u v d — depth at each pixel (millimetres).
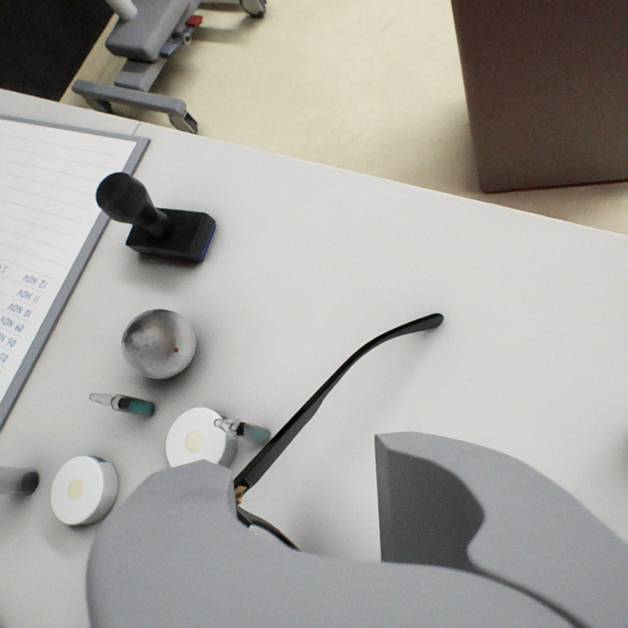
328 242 312
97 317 362
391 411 265
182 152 385
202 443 283
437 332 270
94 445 327
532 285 260
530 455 235
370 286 293
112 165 404
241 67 1743
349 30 1617
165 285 348
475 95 954
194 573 73
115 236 382
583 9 763
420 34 1508
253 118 1644
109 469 309
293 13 1736
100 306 364
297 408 285
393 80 1489
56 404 349
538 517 81
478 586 66
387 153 1414
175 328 293
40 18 1743
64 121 452
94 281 374
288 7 1755
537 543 74
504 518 81
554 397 240
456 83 1407
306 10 1718
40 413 352
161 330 288
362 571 71
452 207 290
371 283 293
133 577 73
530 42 829
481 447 117
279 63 1682
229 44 1804
